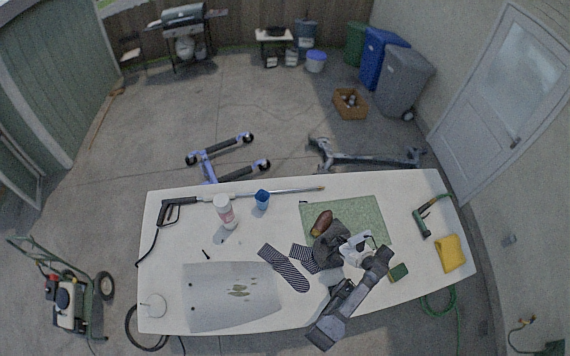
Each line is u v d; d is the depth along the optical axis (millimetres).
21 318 1031
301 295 901
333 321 549
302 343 1409
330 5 2821
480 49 1282
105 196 1862
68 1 1090
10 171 1192
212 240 994
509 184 1354
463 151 1910
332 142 2325
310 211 1088
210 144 2224
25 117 1123
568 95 522
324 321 550
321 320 552
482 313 1470
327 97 2722
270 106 2557
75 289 1105
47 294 928
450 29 1550
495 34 1024
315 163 2172
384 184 1199
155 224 1008
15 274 1245
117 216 1773
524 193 1186
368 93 2868
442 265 976
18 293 1155
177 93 2665
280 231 1035
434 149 2382
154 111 2479
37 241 1510
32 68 1010
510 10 709
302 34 2797
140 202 1860
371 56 2478
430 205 1122
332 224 1021
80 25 1557
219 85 2755
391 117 2643
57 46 1288
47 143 1533
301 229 1046
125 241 1669
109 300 1403
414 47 2255
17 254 1367
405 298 900
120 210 1804
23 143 1358
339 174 1210
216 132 2317
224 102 2568
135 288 1490
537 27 535
